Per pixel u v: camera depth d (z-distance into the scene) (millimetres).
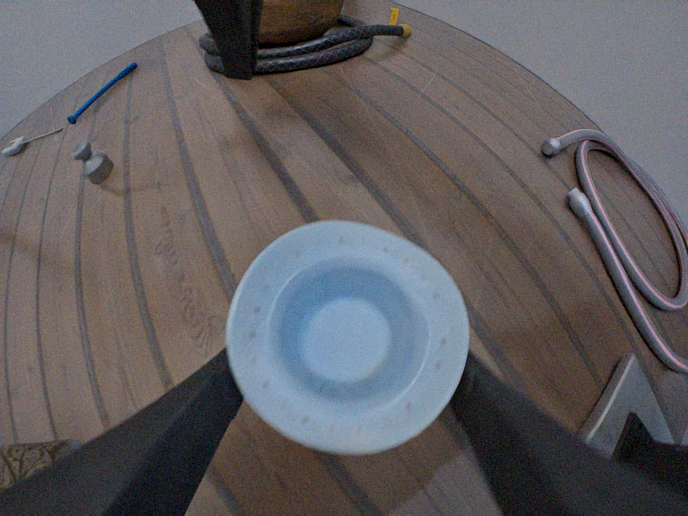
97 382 110
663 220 188
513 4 254
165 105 227
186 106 223
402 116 212
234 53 132
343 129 200
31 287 131
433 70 263
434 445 109
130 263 146
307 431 71
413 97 229
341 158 186
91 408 103
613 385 108
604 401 105
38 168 197
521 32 279
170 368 121
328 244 95
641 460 65
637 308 127
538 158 204
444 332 80
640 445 75
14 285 130
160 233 157
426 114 216
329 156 186
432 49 299
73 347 117
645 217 187
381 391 84
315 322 130
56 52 245
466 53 308
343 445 68
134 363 119
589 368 122
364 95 225
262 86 233
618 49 168
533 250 159
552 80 289
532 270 153
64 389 104
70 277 139
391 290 102
